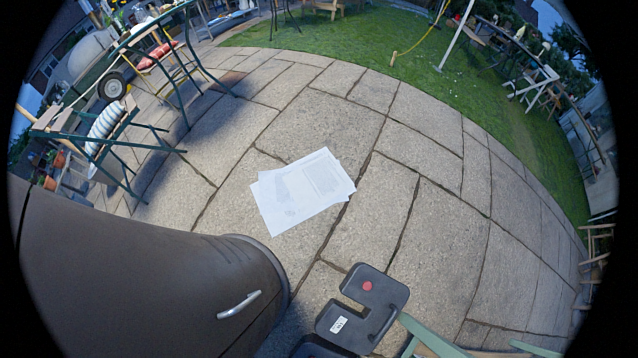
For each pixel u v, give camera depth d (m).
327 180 0.734
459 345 0.351
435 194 0.684
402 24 1.870
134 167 0.846
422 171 0.737
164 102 1.151
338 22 1.725
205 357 0.102
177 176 0.784
